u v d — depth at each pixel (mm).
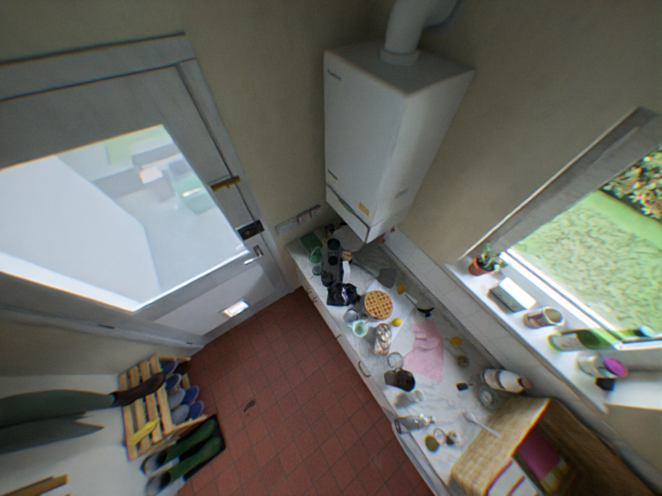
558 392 916
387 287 1381
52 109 534
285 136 952
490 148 688
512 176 675
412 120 603
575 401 869
